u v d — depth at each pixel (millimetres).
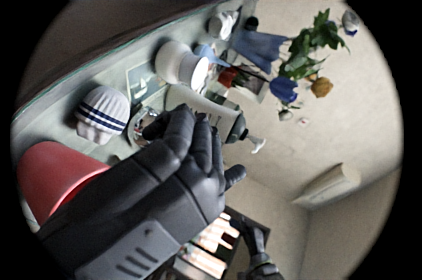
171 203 71
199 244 4245
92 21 276
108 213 63
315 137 1877
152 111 337
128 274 66
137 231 65
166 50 295
